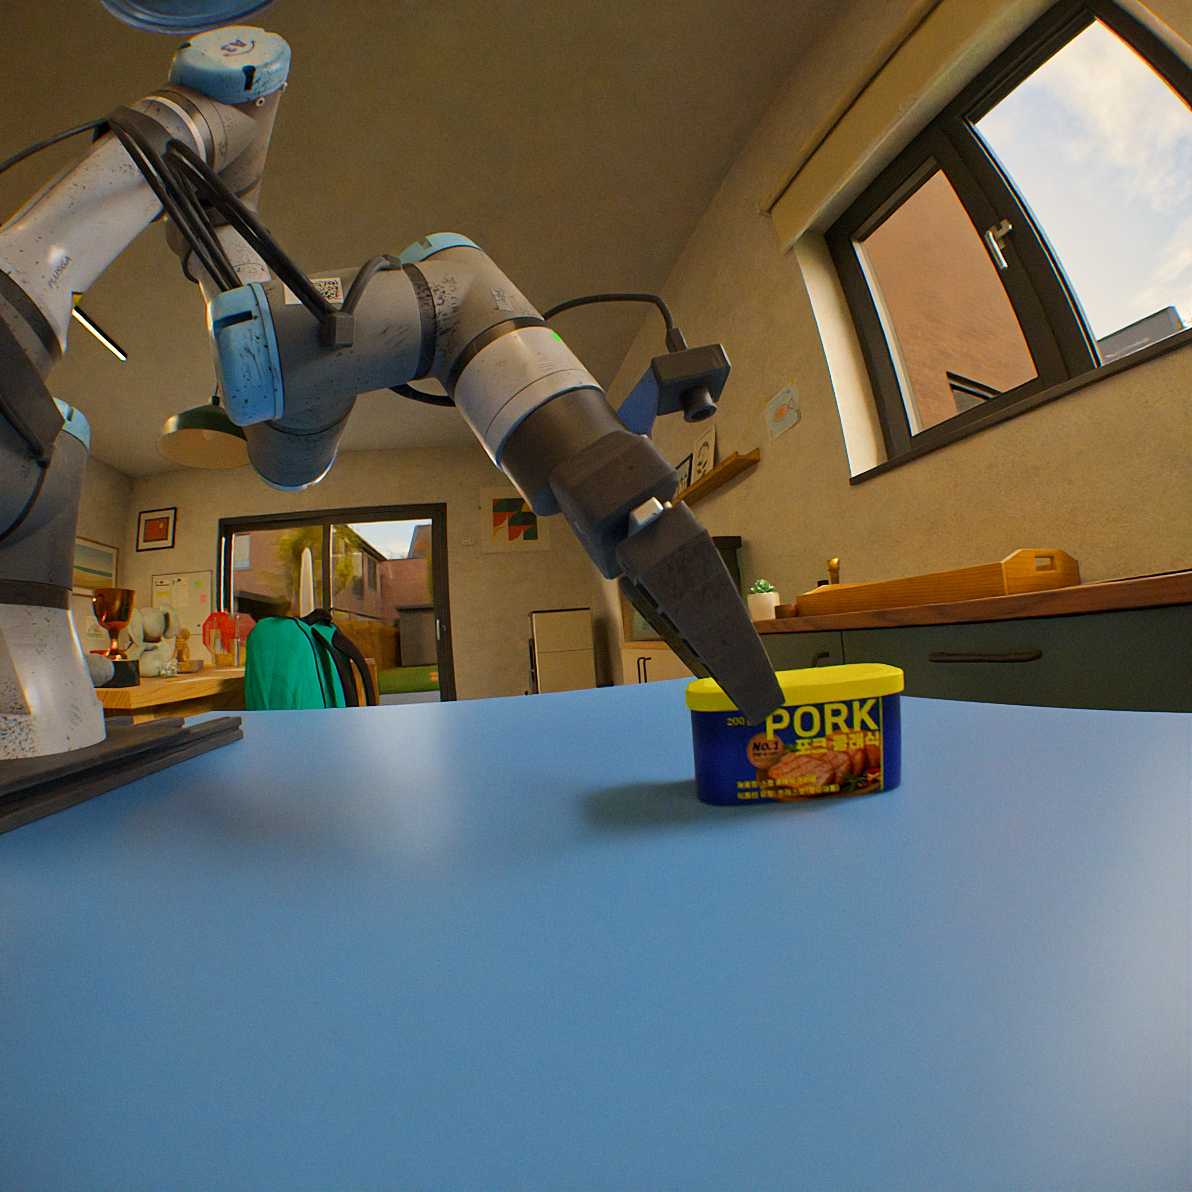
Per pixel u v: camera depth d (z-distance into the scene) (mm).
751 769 181
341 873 129
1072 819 103
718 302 1858
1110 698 311
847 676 180
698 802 192
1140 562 519
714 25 877
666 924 104
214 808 171
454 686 4241
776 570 1656
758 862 132
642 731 350
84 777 143
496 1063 58
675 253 2143
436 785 235
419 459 4325
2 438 89
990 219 754
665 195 1735
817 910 100
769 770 180
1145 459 488
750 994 74
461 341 198
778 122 1204
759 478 1717
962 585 572
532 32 884
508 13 794
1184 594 234
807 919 97
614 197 1735
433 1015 69
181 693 684
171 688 652
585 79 1108
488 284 203
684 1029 66
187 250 188
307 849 144
